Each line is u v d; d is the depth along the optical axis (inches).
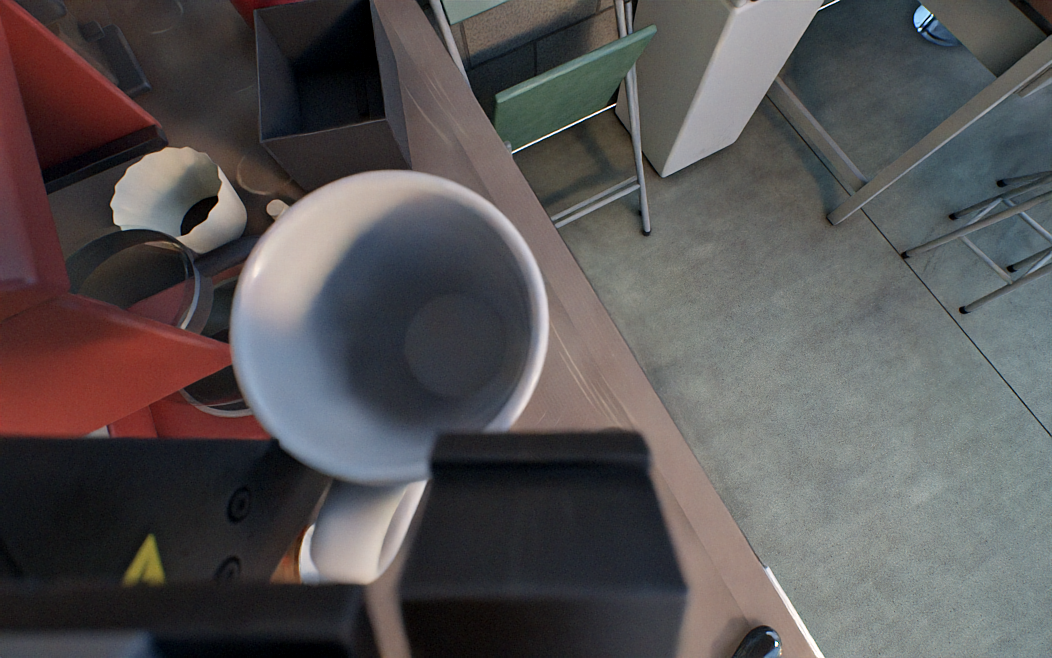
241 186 19.66
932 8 38.84
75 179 11.16
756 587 15.13
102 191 19.68
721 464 49.88
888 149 60.68
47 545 2.27
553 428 16.65
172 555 3.03
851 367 52.65
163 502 2.96
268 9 17.98
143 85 20.73
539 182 60.00
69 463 2.38
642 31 35.97
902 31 66.15
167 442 3.00
